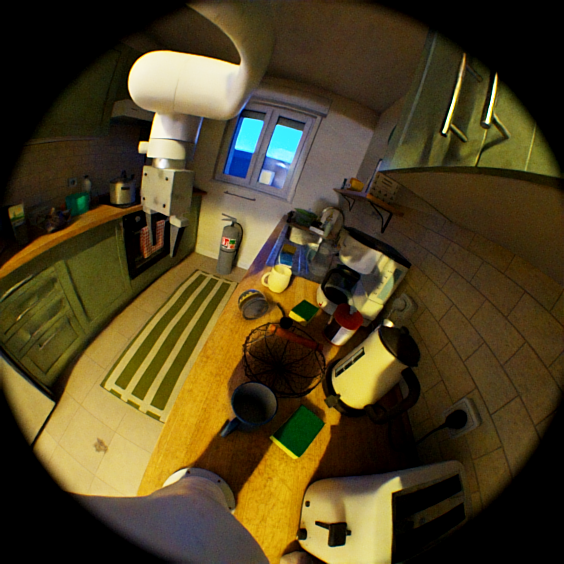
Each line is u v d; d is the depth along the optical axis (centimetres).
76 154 54.8
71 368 65.1
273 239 119.8
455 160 13.8
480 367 23.2
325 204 195.8
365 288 69.0
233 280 221.3
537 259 12.1
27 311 30.5
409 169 25.9
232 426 22.4
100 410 60.1
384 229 87.4
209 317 160.9
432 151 18.4
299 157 175.6
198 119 17.3
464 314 32.5
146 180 20.9
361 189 103.6
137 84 6.8
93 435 46.0
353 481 15.5
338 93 120.4
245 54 6.1
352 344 60.1
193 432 24.8
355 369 35.8
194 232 218.1
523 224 10.4
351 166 167.9
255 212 209.4
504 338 19.6
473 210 21.7
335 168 171.9
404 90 72.1
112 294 104.9
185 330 139.3
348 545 6.2
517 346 15.9
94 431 48.2
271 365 44.0
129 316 124.4
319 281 90.5
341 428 33.9
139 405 77.3
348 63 68.3
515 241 16.0
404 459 27.4
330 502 13.8
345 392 36.7
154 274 159.3
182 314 151.3
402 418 38.1
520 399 11.0
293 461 25.6
